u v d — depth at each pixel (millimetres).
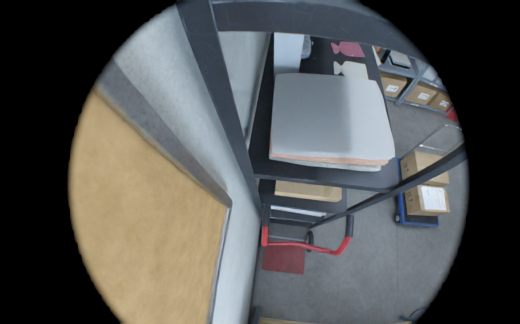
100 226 100
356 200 1892
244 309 1119
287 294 1615
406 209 1677
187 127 228
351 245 1744
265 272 1683
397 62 1789
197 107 247
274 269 1685
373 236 1765
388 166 534
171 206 186
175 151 169
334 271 1670
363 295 1587
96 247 96
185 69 200
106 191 104
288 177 528
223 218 388
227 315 598
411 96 2134
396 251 1707
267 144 566
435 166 377
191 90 223
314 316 1544
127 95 102
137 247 137
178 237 206
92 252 93
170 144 160
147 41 130
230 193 483
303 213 1316
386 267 1661
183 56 191
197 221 256
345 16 132
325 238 1773
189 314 247
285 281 1653
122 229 120
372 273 1649
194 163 212
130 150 122
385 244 1735
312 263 1700
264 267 1692
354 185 517
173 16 152
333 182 521
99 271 97
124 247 123
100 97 88
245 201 732
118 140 109
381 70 1874
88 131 85
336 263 1694
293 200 938
